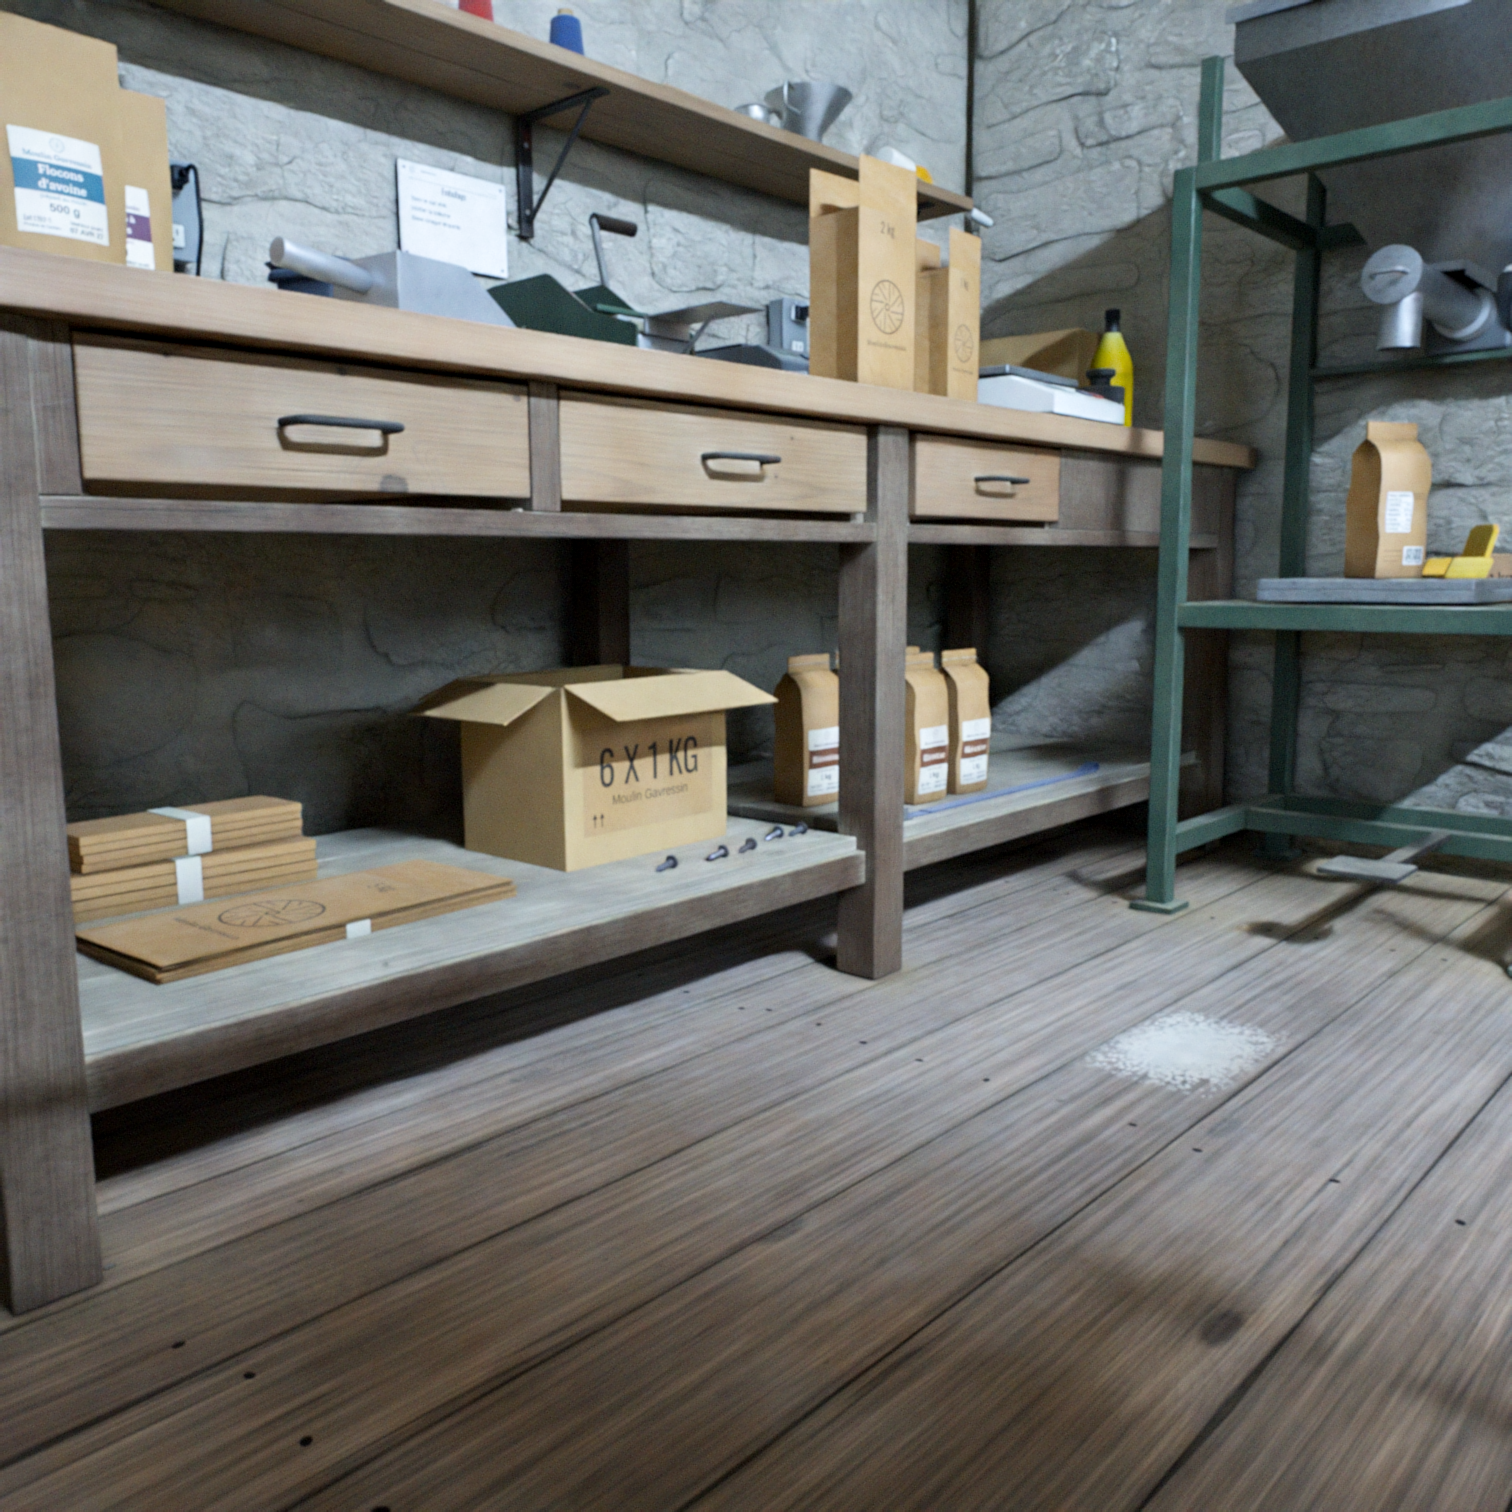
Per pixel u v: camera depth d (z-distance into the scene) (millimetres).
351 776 2130
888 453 1914
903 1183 1354
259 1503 896
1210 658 2854
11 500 1057
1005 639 3332
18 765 1079
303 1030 1318
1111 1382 1021
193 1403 1005
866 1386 1019
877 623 1934
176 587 1888
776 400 1680
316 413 1251
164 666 1884
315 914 1487
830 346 1972
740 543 2772
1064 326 3129
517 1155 1425
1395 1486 906
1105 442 2334
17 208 1100
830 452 1824
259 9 1805
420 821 2140
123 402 1119
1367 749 2764
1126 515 2492
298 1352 1069
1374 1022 1820
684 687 1857
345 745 2116
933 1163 1400
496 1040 1774
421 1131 1488
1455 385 2586
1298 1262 1195
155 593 1868
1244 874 2691
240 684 1980
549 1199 1326
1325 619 2156
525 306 2055
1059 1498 895
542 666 2410
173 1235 1258
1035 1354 1058
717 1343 1077
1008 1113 1528
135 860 1589
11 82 1104
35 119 1111
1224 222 2852
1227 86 2814
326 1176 1378
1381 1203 1304
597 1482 915
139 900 1581
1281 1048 1722
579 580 2370
